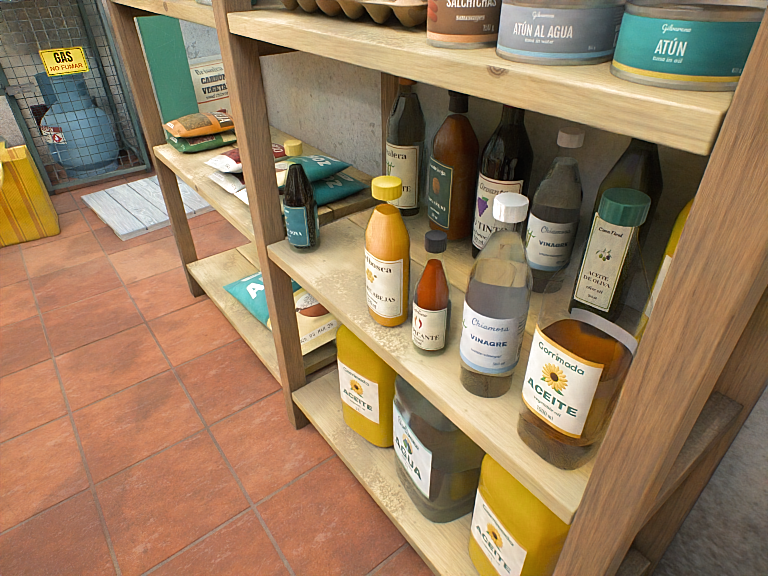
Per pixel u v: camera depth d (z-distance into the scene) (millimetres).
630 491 381
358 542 929
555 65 342
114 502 1004
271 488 1024
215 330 1451
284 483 1033
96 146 2368
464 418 542
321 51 509
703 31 264
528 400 477
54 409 1210
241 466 1069
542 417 467
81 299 1591
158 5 863
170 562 904
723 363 320
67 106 2268
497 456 516
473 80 363
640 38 287
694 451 529
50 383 1283
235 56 690
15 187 1813
